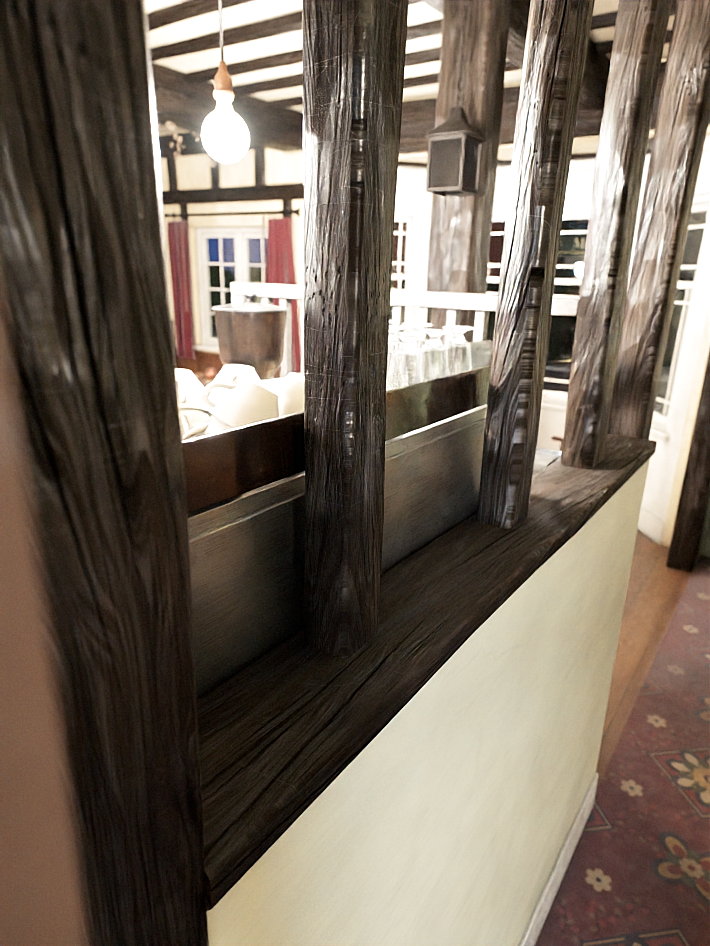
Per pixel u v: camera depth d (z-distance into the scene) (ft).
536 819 5.041
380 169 2.036
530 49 3.153
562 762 5.487
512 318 3.502
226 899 1.767
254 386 2.695
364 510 2.414
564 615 4.475
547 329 3.617
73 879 0.431
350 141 1.941
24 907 0.403
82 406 1.090
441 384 3.375
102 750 1.272
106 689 1.250
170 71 13.695
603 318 4.714
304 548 2.652
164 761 1.423
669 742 8.418
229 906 1.786
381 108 1.974
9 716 0.367
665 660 10.192
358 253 2.047
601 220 4.557
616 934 5.991
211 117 4.200
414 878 2.987
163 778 1.431
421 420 3.271
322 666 2.465
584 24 3.135
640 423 6.116
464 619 2.825
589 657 5.578
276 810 1.833
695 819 7.262
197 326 21.882
